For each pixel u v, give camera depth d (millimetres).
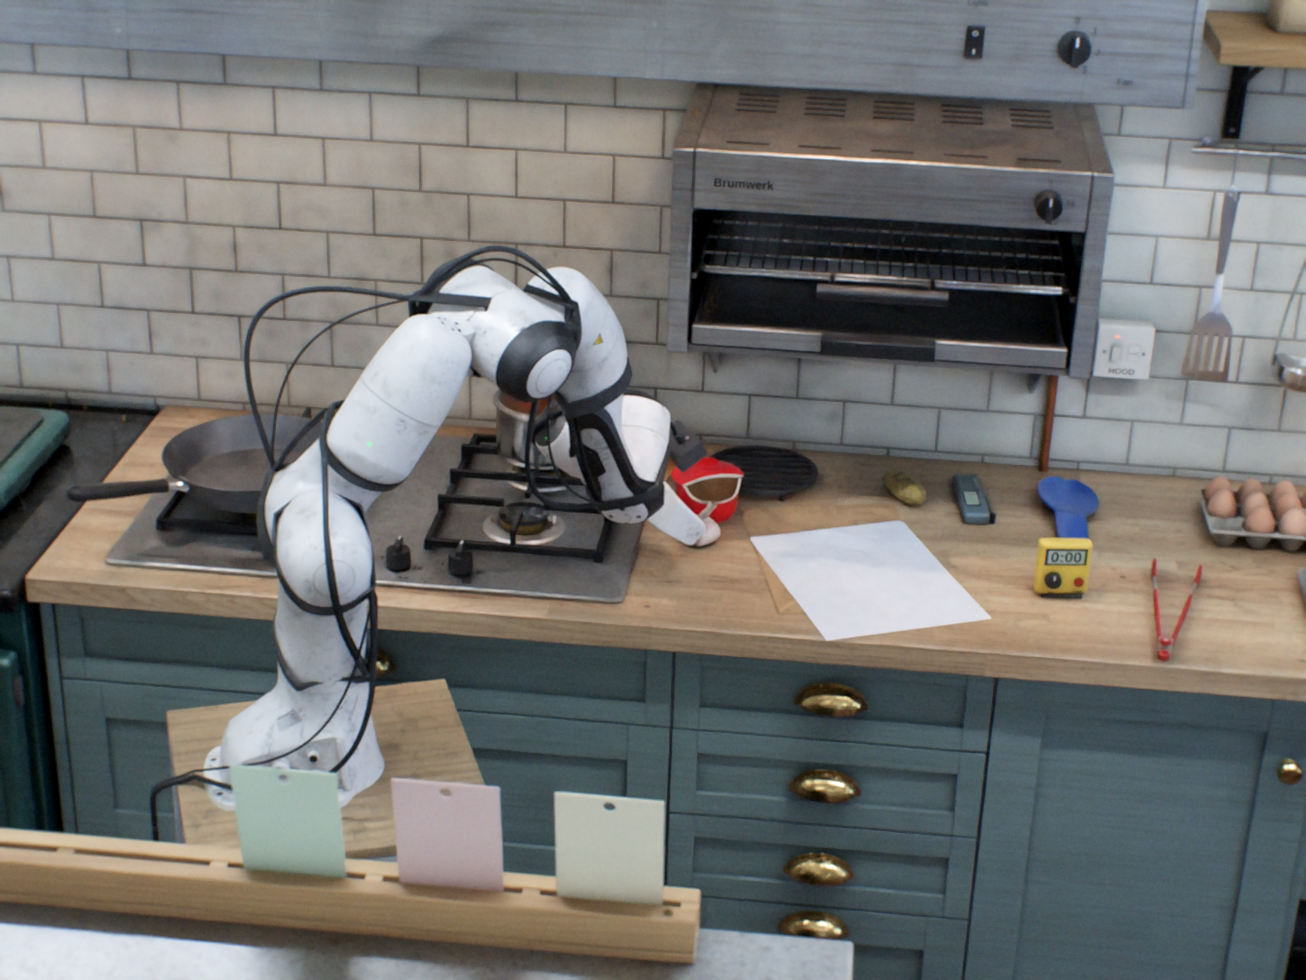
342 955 1483
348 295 3459
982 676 2963
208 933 1500
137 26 2693
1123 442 3424
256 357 3523
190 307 3497
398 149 3345
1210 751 2985
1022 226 2920
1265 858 3039
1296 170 3210
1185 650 2920
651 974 1474
